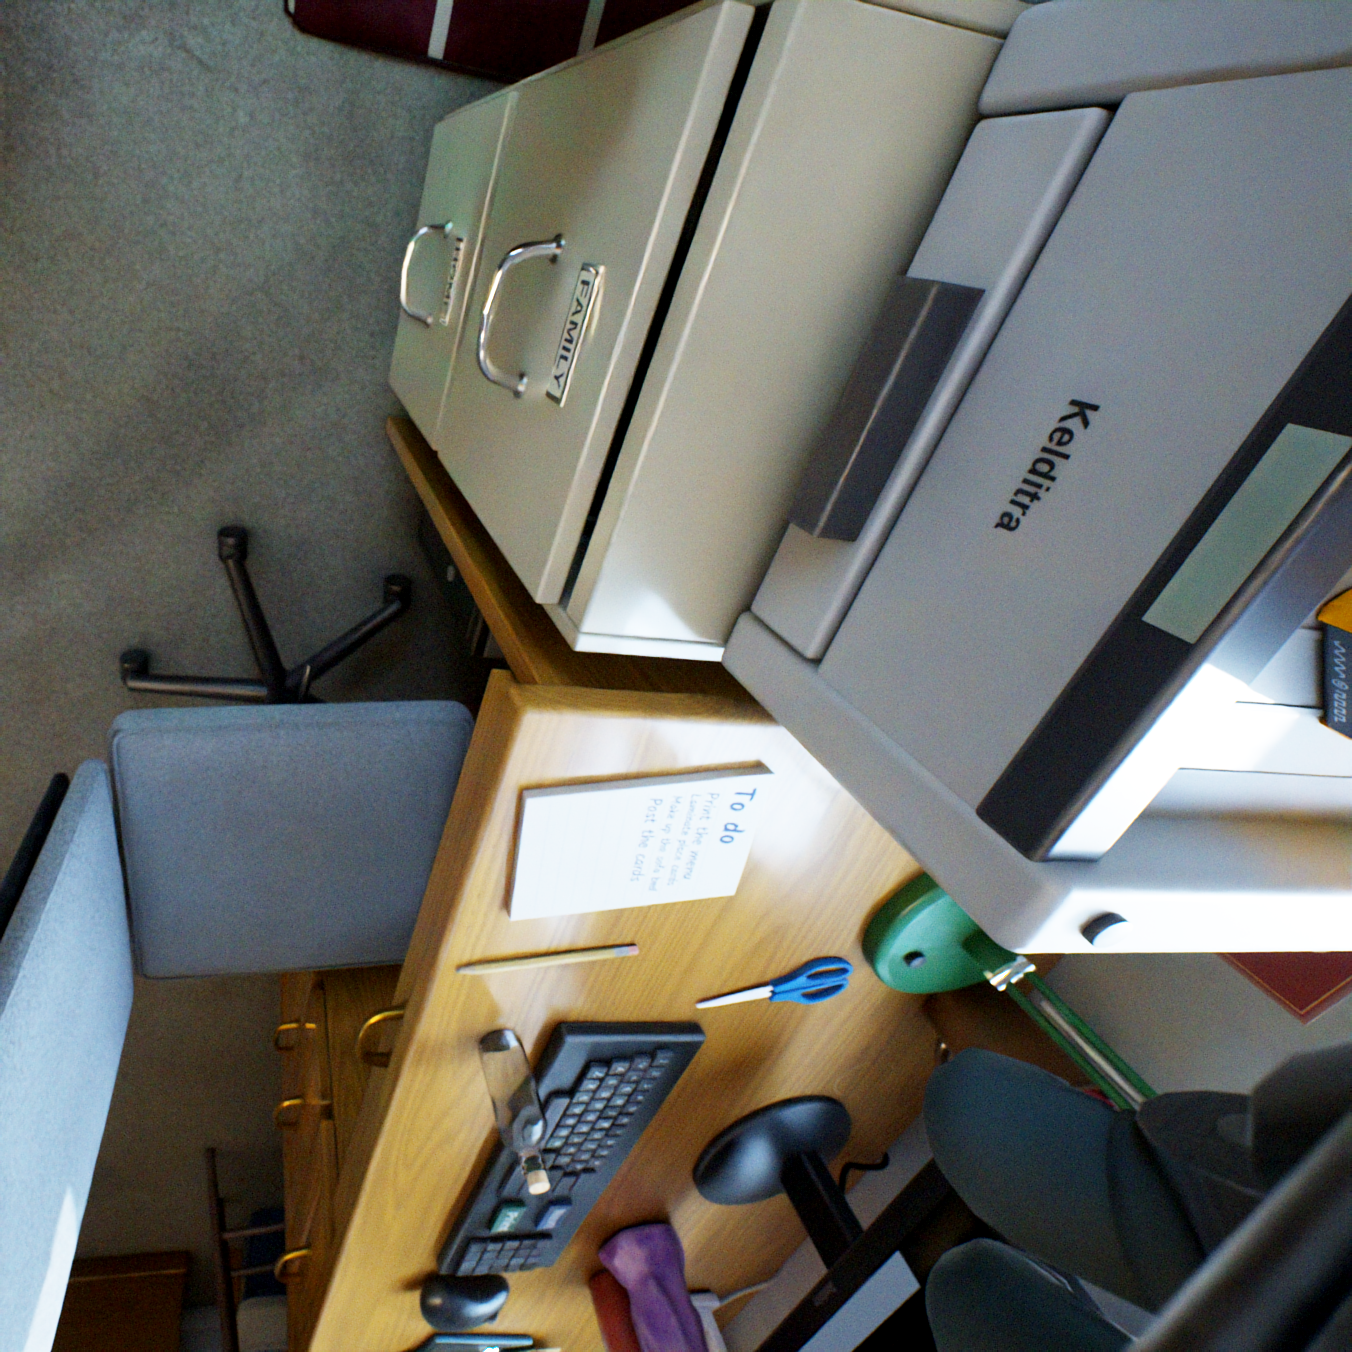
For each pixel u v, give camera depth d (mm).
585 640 463
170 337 1038
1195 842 309
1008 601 302
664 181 377
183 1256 2274
